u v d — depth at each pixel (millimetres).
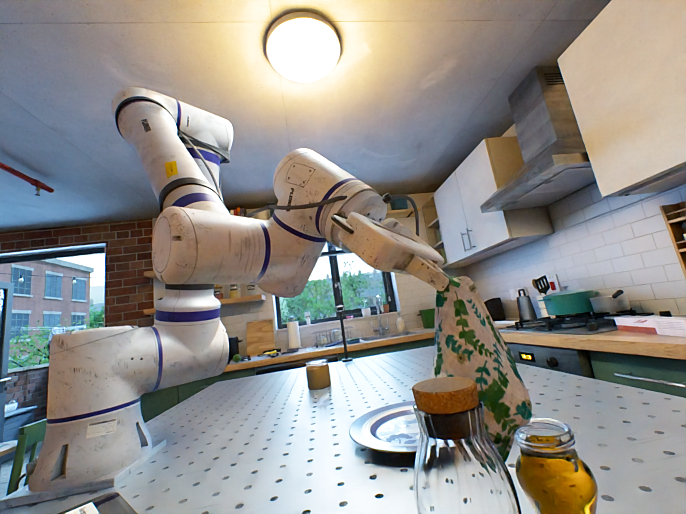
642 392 641
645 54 1073
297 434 695
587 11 1369
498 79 1716
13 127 1541
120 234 2808
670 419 506
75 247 2772
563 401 655
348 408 836
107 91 1412
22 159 1789
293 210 450
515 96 1818
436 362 348
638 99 1111
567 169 1374
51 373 620
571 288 1859
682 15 963
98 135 1686
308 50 1254
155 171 502
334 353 2211
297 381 1354
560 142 1504
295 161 455
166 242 367
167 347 733
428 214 3194
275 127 1841
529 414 299
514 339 1504
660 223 1356
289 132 1908
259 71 1427
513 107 1845
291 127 1863
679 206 1277
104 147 1792
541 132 1654
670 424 490
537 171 1415
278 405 983
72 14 1075
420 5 1229
